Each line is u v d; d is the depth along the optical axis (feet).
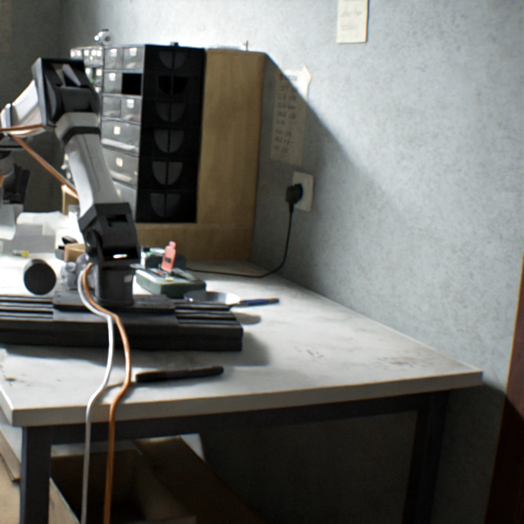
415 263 5.059
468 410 4.535
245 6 7.307
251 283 6.232
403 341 4.866
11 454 7.280
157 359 4.404
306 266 6.274
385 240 5.359
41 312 4.721
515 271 4.252
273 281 6.326
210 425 4.078
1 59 13.180
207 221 6.951
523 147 4.225
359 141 5.665
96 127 5.065
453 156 4.755
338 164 5.904
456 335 4.671
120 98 7.759
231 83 6.891
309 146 6.279
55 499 5.797
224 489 6.910
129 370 4.056
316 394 4.052
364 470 5.446
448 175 4.793
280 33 6.720
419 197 5.043
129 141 7.312
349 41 5.778
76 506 6.452
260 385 4.065
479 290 4.509
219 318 4.762
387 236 5.340
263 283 6.247
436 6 4.908
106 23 11.036
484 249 4.485
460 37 4.705
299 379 4.167
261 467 6.799
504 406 4.216
